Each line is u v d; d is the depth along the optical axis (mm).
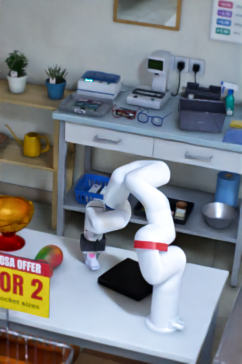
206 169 5092
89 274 3437
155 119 4512
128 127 4502
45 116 5256
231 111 4687
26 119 5304
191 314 3237
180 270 3044
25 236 3663
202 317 3224
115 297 3307
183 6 4712
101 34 4924
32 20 5011
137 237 2956
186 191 5113
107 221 3278
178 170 5148
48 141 5132
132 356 3119
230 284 4778
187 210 4903
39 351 3899
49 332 3185
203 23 4721
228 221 4705
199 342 3087
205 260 5020
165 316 3106
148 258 2948
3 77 5227
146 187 2949
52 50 5056
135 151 4584
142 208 4857
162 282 3062
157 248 2933
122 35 4889
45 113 5248
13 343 3938
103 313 3211
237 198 4918
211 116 4442
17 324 3214
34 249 3576
